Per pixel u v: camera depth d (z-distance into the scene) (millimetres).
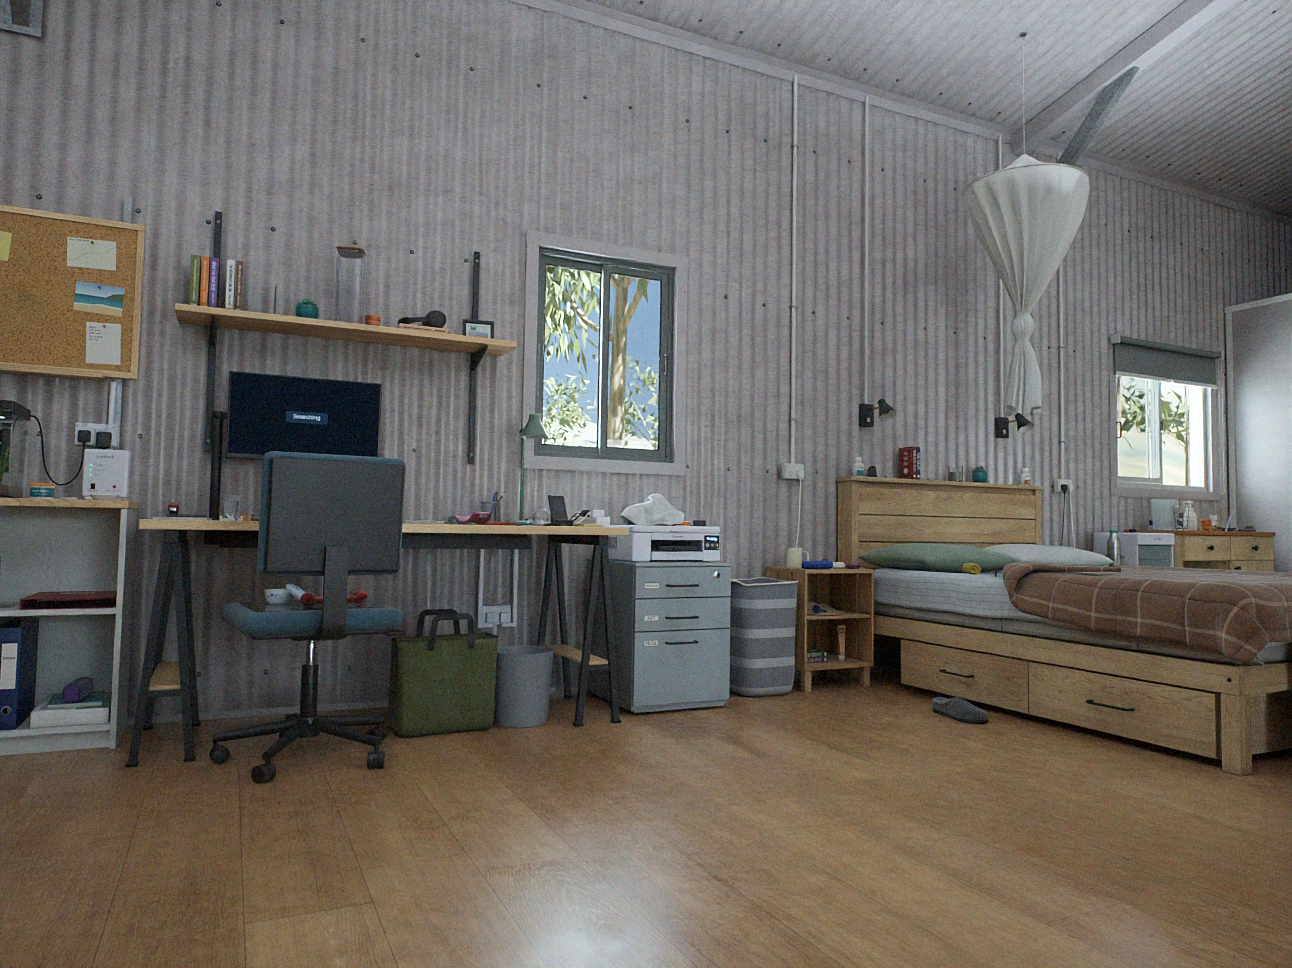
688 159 4258
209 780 2477
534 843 2025
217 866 1859
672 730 3187
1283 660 2905
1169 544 5145
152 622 2641
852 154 4724
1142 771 2733
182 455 3257
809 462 4498
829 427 4577
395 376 3611
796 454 4468
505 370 3821
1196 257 6013
